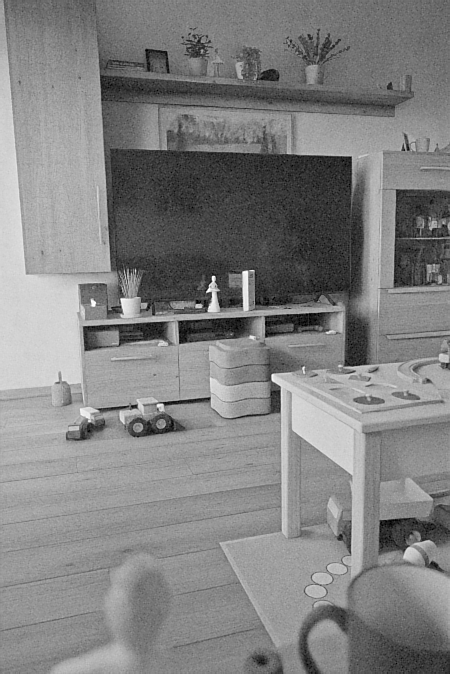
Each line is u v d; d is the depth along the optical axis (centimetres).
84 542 157.3
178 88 313.3
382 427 108.7
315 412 134.7
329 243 330.8
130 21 308.5
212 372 282.4
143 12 309.8
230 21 324.5
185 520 168.9
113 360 279.2
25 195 274.0
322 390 129.8
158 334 332.7
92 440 244.2
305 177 320.0
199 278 310.4
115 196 290.3
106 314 280.7
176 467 211.2
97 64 274.7
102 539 158.7
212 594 131.9
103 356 281.5
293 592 131.0
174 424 253.2
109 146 315.1
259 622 121.6
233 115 331.7
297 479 153.0
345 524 147.7
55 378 325.7
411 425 110.7
